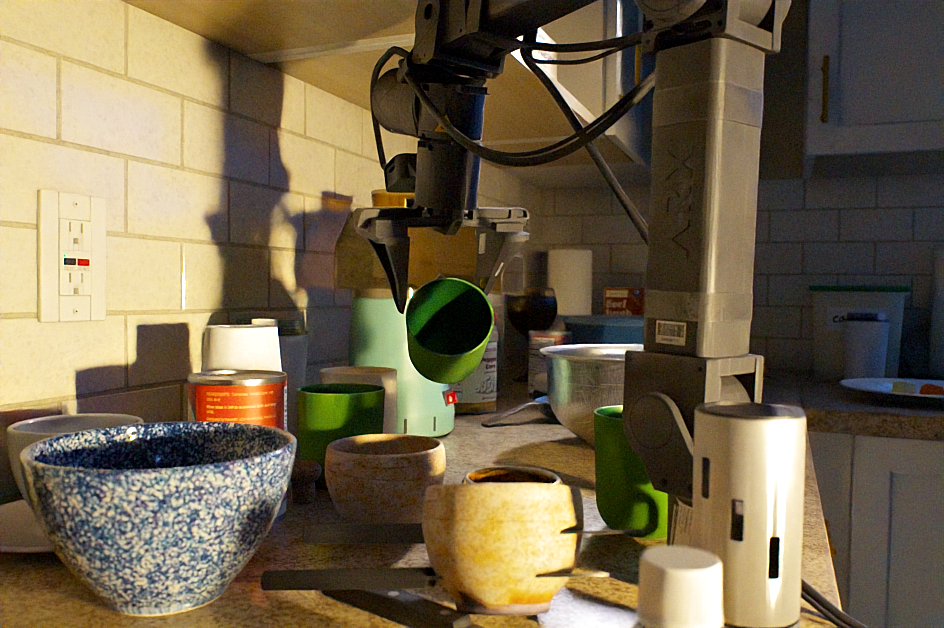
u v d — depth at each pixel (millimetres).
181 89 817
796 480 350
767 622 347
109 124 730
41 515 398
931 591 1196
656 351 473
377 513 540
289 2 742
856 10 1487
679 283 460
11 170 638
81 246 697
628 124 1457
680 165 457
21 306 650
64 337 690
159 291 795
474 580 392
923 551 1199
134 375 767
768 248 1846
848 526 1248
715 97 441
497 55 662
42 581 469
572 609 439
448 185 668
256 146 936
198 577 413
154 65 781
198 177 844
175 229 814
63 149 684
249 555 441
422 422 922
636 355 479
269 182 963
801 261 1819
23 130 648
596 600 453
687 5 434
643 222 545
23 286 651
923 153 1473
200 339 853
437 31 632
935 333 1618
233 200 899
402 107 683
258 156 940
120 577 398
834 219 1791
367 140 1184
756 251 1856
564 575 387
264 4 748
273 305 975
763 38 455
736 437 348
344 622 418
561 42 1359
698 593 271
